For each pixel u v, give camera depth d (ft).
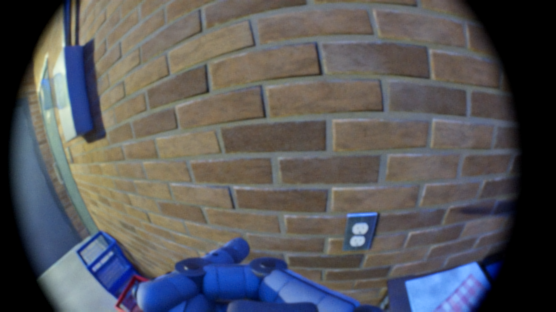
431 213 0.975
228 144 1.248
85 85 1.555
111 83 1.393
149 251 2.566
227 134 1.222
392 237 1.146
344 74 0.883
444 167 0.839
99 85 1.478
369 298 1.516
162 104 1.285
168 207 1.750
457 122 0.706
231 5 0.864
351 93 0.905
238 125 1.182
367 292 1.469
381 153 0.979
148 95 1.294
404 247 1.147
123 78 1.327
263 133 1.150
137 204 2.002
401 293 1.106
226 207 1.469
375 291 1.437
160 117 1.341
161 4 0.942
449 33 0.521
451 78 0.626
